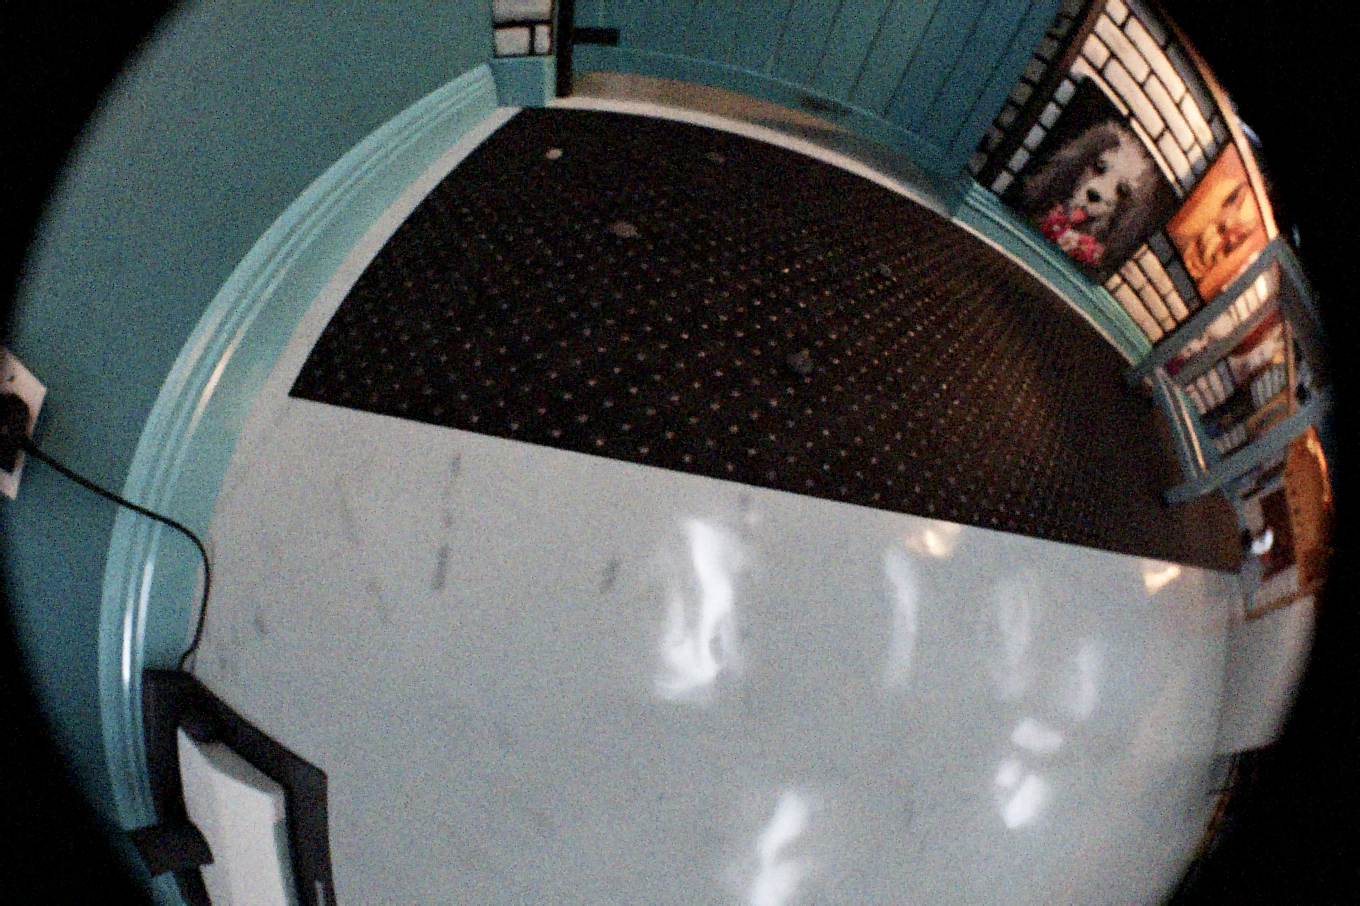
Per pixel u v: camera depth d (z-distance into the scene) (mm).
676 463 342
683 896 202
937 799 248
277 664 217
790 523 339
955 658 308
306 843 147
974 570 348
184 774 94
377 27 217
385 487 298
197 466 221
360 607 257
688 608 300
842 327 441
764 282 449
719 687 279
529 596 286
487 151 514
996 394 458
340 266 386
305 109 210
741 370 390
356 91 267
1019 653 316
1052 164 430
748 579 315
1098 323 729
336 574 262
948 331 488
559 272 410
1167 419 484
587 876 202
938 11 292
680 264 440
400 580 272
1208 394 615
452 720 239
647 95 698
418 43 308
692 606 301
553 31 474
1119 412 577
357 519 283
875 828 236
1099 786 234
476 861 192
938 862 215
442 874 179
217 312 218
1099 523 414
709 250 458
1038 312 617
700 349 392
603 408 352
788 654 295
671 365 380
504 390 345
